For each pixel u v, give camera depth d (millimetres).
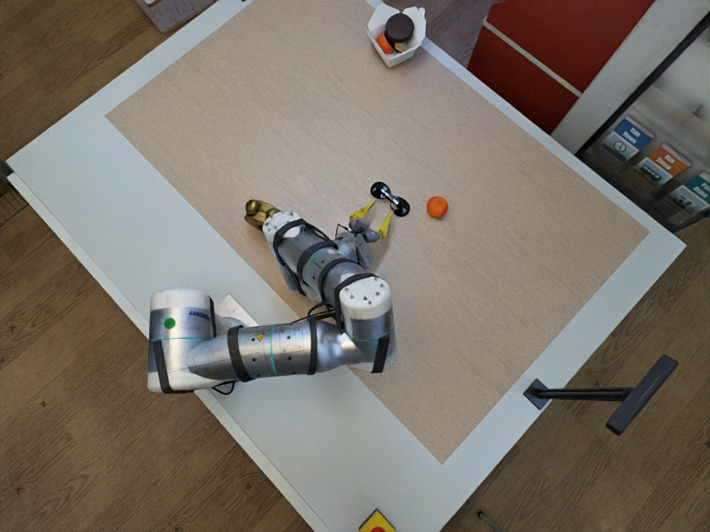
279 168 1489
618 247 1413
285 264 1198
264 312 1367
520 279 1388
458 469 1252
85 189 1474
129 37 2503
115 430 1977
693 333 2072
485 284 1385
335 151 1504
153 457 1947
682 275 2142
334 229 1433
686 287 2127
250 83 1572
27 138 2345
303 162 1494
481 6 2545
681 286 2128
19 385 2028
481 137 1514
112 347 2068
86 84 2427
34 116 2378
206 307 978
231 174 1484
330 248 1051
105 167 1494
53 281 2150
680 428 1968
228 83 1573
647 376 840
